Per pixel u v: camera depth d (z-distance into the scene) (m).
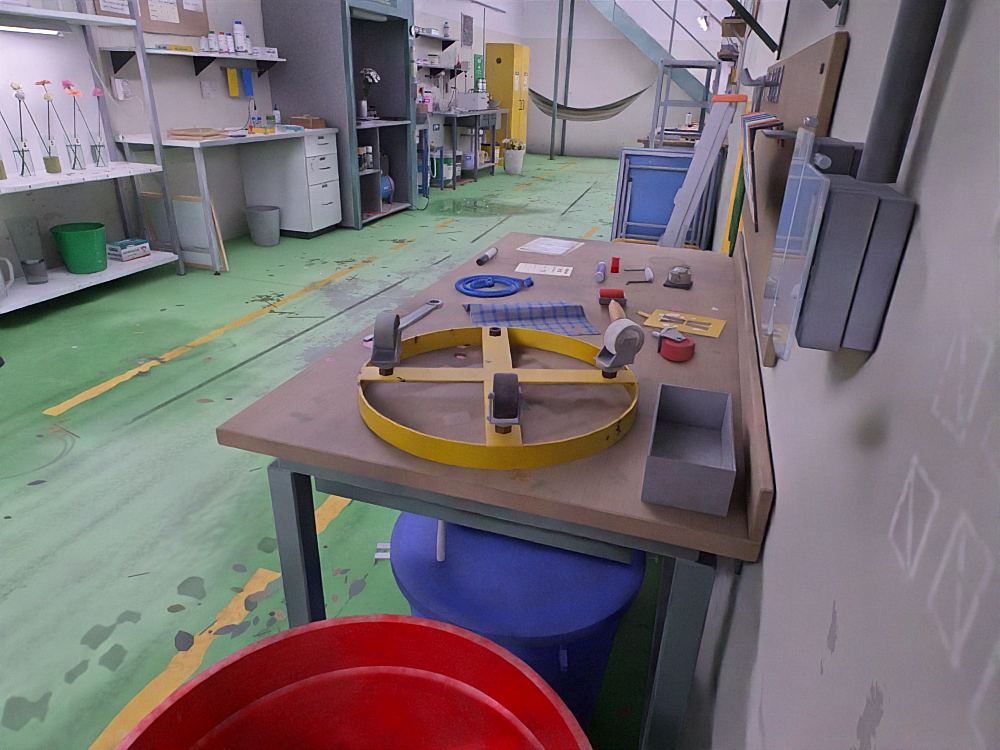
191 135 4.015
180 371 2.894
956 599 0.217
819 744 0.341
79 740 1.291
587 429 0.791
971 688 0.199
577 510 0.651
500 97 10.251
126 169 3.787
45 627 1.548
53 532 1.866
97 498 2.020
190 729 0.624
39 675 1.426
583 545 0.824
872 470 0.326
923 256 0.302
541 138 12.280
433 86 8.459
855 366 0.389
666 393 0.793
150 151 4.372
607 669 1.487
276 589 1.683
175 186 4.623
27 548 1.800
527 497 0.664
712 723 0.761
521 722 0.664
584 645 1.014
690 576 0.675
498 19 10.392
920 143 0.333
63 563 1.750
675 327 1.035
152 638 1.528
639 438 0.775
